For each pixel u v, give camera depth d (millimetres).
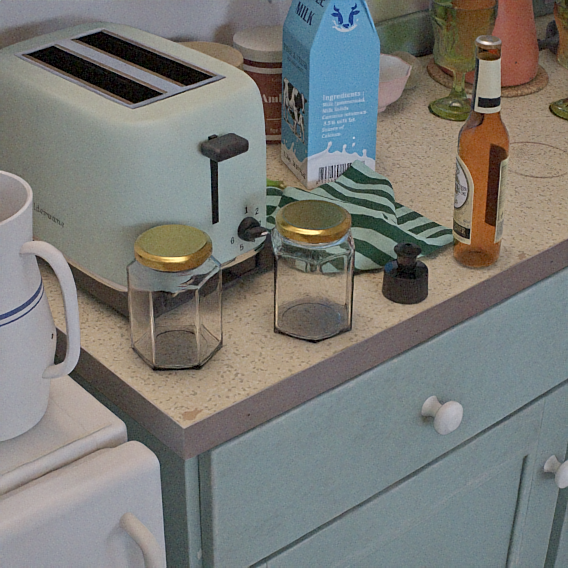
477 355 1260
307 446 1133
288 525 1165
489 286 1224
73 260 1170
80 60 1186
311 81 1310
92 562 1003
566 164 1442
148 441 1105
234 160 1127
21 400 991
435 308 1178
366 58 1320
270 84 1433
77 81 1130
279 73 1427
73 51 1196
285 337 1130
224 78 1138
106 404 1145
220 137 1092
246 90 1122
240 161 1133
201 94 1106
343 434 1162
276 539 1161
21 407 996
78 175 1112
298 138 1371
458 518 1390
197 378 1075
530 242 1282
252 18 1538
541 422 1411
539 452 1437
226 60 1366
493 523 1452
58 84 1127
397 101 1589
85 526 980
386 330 1141
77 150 1100
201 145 1083
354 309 1171
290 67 1354
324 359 1100
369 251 1216
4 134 1189
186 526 1105
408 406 1214
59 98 1105
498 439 1359
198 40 1497
